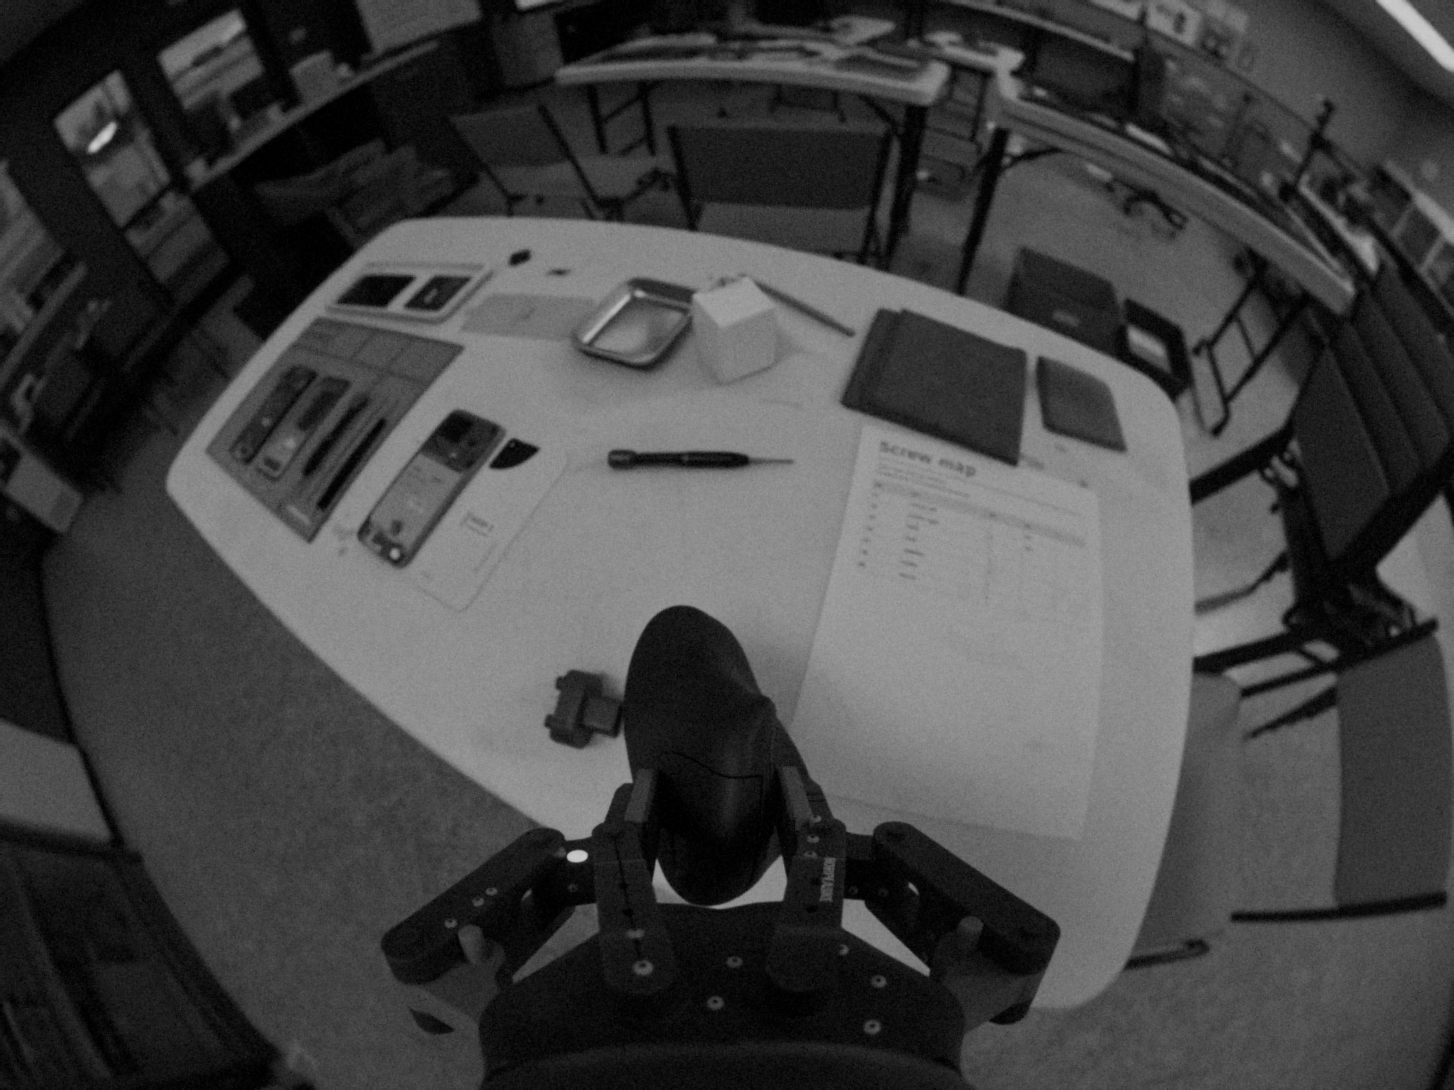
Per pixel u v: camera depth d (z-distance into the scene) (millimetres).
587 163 1331
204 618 1221
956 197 1900
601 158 1343
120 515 1540
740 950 80
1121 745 275
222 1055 452
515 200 1287
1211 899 386
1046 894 240
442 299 535
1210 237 1989
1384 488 290
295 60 1843
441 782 989
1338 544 406
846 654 325
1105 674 299
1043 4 2414
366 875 887
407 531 386
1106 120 869
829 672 321
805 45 1198
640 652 216
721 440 409
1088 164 2340
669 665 201
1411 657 228
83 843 611
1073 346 444
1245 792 773
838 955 68
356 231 1472
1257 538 1074
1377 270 246
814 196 790
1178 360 1338
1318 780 711
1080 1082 541
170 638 1196
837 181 745
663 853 162
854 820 279
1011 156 1163
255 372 553
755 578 354
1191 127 1474
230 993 678
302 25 1667
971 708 301
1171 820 458
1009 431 385
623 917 83
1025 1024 653
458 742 315
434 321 519
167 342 2158
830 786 289
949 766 287
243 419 502
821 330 461
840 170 718
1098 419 392
